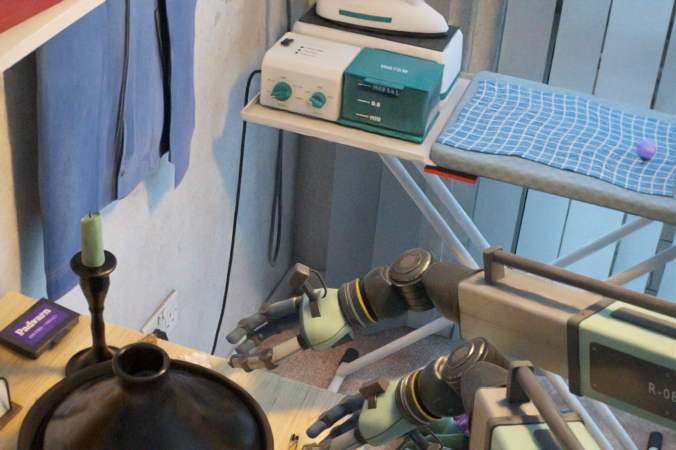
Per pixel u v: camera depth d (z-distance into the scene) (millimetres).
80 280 1324
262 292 2802
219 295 2490
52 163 1496
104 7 1482
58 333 1455
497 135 2036
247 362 1362
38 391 1378
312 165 2810
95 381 1290
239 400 1314
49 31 1087
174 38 1738
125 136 1673
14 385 1383
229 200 2399
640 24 2224
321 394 1421
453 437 2492
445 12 2402
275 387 1426
